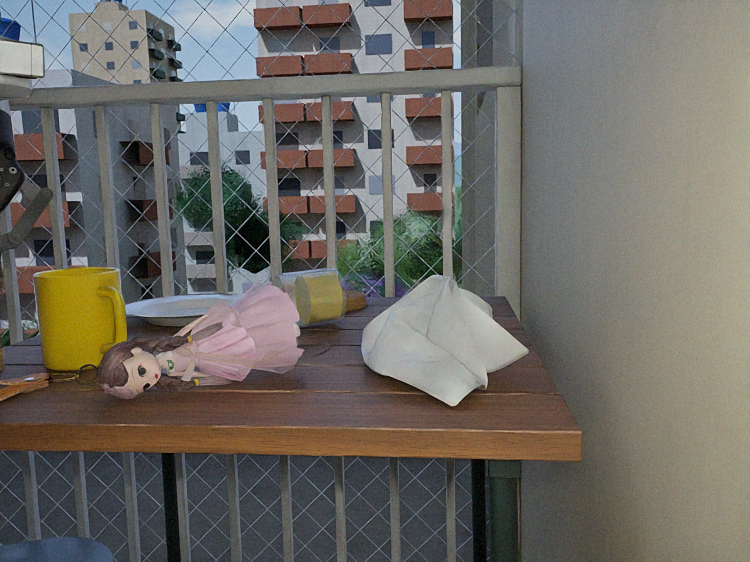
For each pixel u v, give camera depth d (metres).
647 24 0.390
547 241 0.785
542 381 0.563
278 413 0.498
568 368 0.657
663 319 0.365
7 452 2.425
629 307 0.433
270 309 0.574
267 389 0.561
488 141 1.899
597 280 0.525
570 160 0.634
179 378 0.559
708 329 0.303
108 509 1.951
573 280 0.625
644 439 0.404
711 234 0.298
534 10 0.884
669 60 0.352
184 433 0.479
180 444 0.480
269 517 1.872
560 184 0.692
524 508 1.068
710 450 0.303
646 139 0.393
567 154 0.650
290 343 0.582
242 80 1.087
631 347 0.430
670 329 0.354
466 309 0.554
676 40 0.342
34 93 1.131
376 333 0.640
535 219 0.891
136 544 1.248
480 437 0.453
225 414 0.499
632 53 0.422
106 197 1.163
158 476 2.172
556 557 0.750
